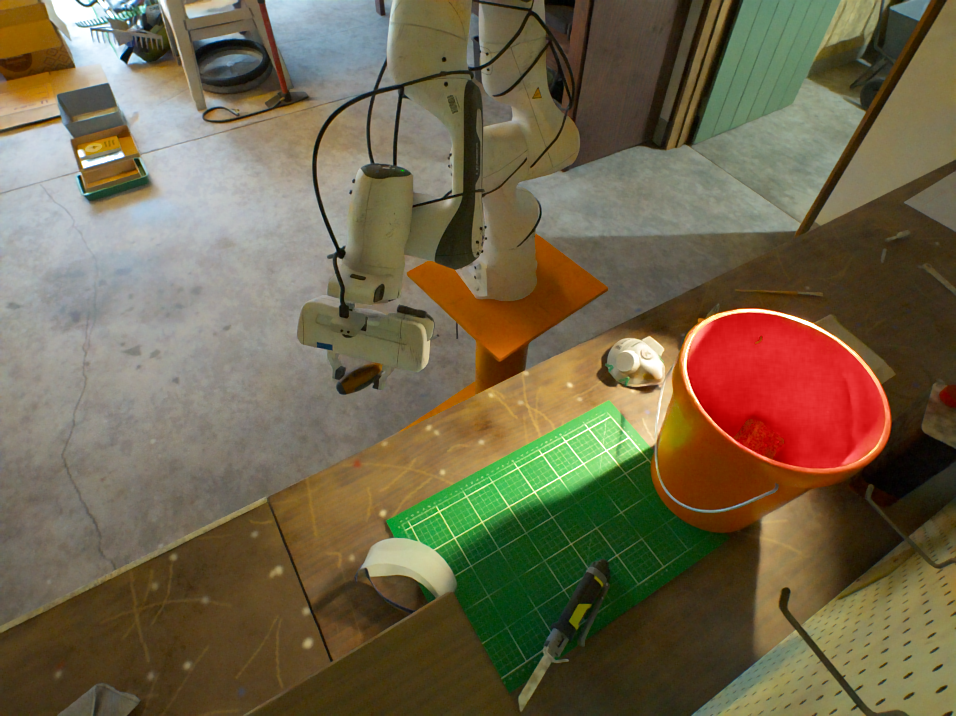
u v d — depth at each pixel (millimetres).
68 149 3094
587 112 2769
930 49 1913
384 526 879
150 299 2410
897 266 1255
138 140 3153
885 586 619
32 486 1882
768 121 3347
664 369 1058
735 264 2582
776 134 3260
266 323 2333
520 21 864
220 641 776
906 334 1132
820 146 3190
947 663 293
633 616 802
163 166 3003
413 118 3320
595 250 2629
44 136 3171
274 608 804
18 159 3032
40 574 1707
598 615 799
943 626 353
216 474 1917
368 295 730
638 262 2583
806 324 778
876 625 480
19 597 1666
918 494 920
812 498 915
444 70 744
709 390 906
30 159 3033
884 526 887
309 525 879
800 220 2782
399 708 198
